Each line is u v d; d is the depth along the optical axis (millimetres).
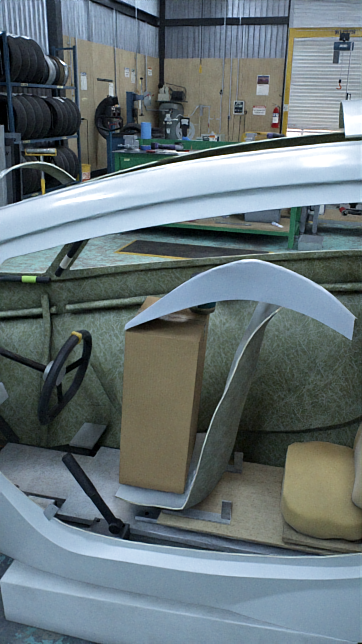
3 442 1837
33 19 7859
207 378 1783
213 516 1439
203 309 1415
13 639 1453
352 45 10709
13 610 1484
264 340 1747
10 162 6180
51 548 1380
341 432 1718
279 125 12541
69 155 8203
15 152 6320
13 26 7438
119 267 1748
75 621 1437
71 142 9264
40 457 1732
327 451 1548
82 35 9296
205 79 12652
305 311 1215
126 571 1339
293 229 5409
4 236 1071
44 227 1039
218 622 1312
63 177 1528
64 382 1885
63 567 1421
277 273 1198
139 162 5637
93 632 1436
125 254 5232
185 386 1318
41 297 1818
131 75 11342
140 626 1384
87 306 1824
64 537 1360
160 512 1508
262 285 1208
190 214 958
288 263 1672
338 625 1229
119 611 1382
